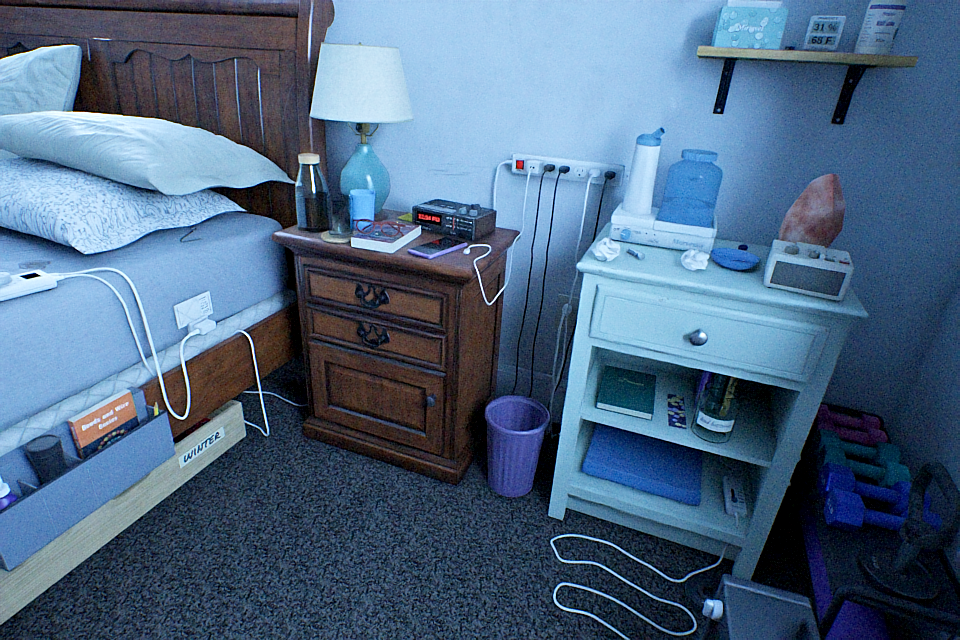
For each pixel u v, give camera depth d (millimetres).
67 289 1120
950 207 1229
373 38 1568
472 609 1197
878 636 1013
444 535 1378
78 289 1132
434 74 1544
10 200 1298
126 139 1337
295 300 1775
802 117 1266
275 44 1532
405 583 1247
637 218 1245
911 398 1382
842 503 1077
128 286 1216
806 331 1025
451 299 1319
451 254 1318
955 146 1185
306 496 1472
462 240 1424
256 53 1561
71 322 1113
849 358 1432
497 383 1860
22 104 1725
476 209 1458
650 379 1448
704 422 1238
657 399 1400
